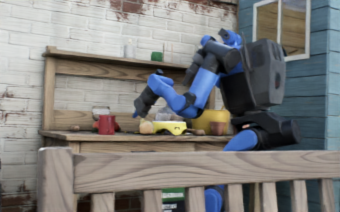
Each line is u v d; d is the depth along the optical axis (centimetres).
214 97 288.1
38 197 68.9
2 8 226.3
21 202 229.8
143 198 77.0
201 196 83.3
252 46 185.5
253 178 90.2
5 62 226.7
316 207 236.2
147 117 264.0
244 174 89.1
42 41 237.2
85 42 250.5
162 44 277.8
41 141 230.8
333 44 238.1
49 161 67.4
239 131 195.7
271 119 182.1
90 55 228.5
